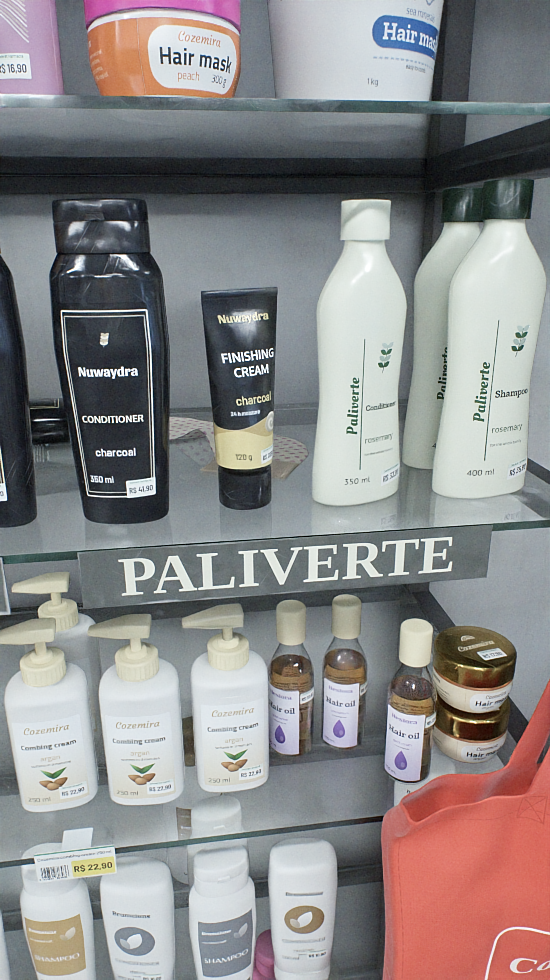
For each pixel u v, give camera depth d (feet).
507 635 3.270
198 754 1.838
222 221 2.468
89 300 1.362
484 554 1.550
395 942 1.676
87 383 1.421
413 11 1.364
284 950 2.105
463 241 1.719
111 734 1.743
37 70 1.253
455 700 1.875
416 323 1.802
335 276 1.496
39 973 2.074
